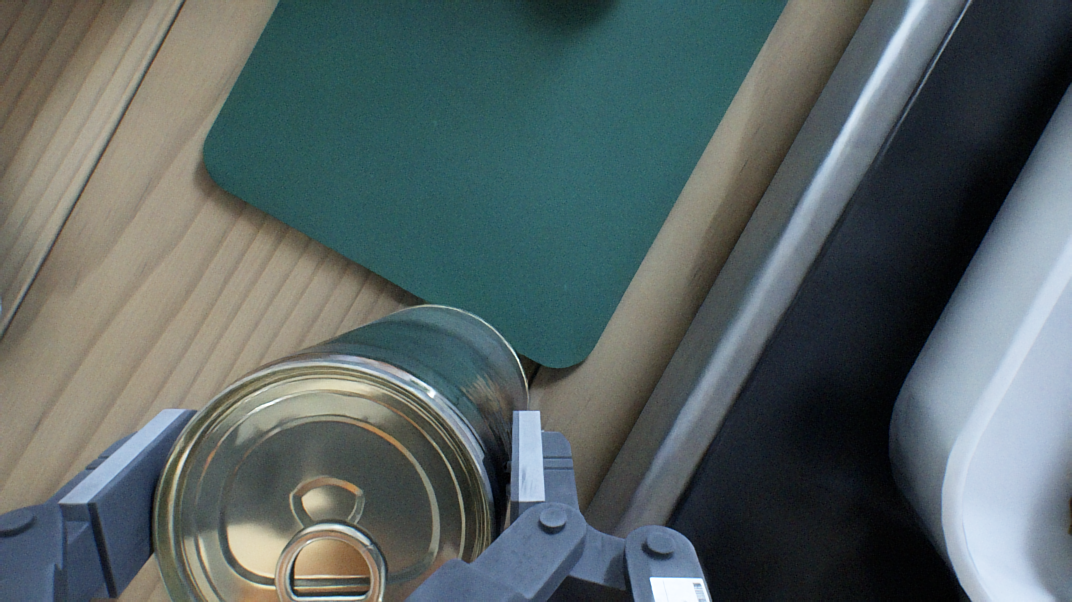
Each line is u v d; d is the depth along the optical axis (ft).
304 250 0.779
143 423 0.784
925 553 0.576
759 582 0.577
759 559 0.576
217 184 0.766
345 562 0.429
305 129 0.764
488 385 0.549
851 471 0.574
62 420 0.784
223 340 0.782
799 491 0.575
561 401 0.784
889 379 0.572
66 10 0.772
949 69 0.566
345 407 0.420
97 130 0.776
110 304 0.781
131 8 0.772
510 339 0.770
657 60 0.762
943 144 0.567
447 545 0.425
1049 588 0.520
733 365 0.585
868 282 0.570
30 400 0.784
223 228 0.779
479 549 0.425
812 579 0.577
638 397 0.784
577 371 0.783
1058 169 0.470
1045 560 0.545
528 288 0.769
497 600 0.280
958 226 0.569
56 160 0.777
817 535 0.576
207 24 0.773
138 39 0.773
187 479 0.426
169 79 0.774
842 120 0.596
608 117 0.764
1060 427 0.554
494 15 0.761
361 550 0.421
